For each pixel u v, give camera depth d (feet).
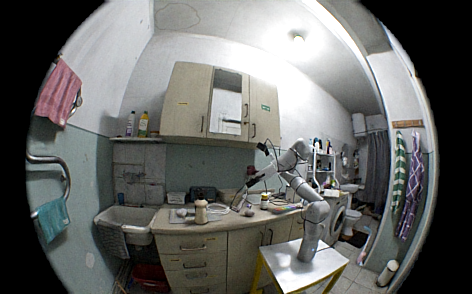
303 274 1.230
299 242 2.138
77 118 1.008
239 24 2.822
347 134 7.623
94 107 1.492
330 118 6.410
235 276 2.211
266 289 1.942
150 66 2.942
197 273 1.911
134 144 3.013
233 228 2.072
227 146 3.874
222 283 2.106
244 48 4.148
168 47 3.056
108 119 2.237
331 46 2.654
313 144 5.277
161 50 2.978
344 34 1.461
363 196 6.658
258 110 2.991
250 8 1.939
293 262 1.564
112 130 2.566
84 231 1.089
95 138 1.790
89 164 1.625
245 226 2.153
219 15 2.336
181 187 3.588
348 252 3.265
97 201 1.855
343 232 4.916
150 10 1.237
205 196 3.211
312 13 1.391
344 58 2.927
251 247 2.303
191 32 3.114
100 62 1.020
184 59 3.352
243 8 1.967
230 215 2.497
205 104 2.537
